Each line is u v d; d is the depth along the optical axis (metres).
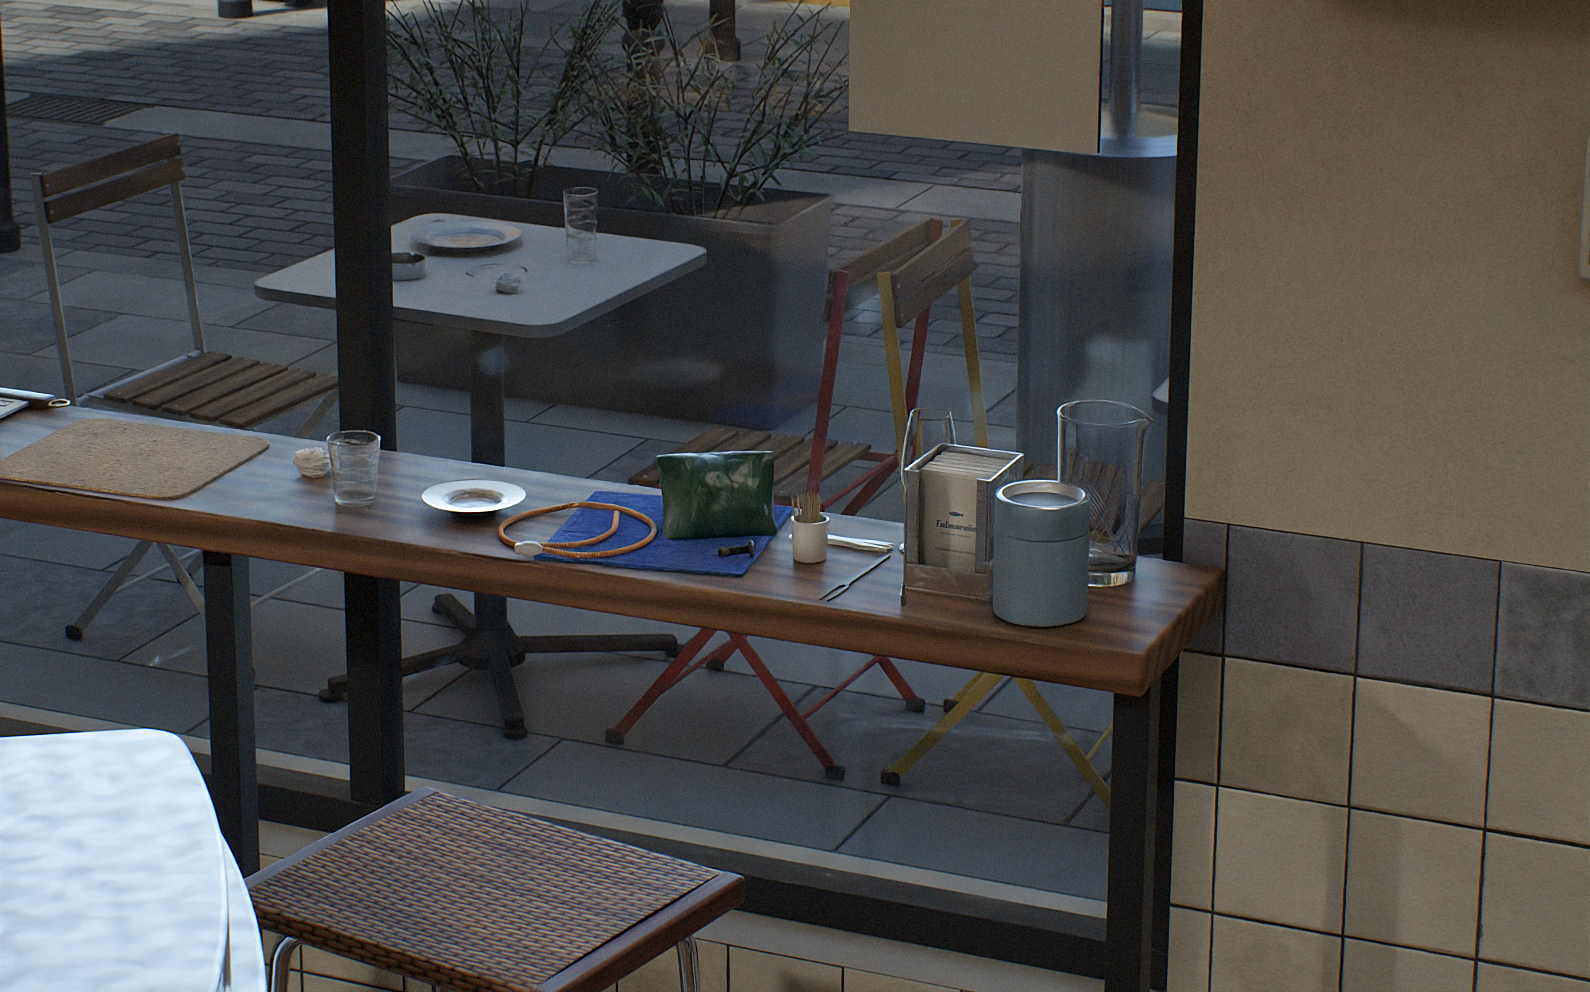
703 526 3.981
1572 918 3.851
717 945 4.304
